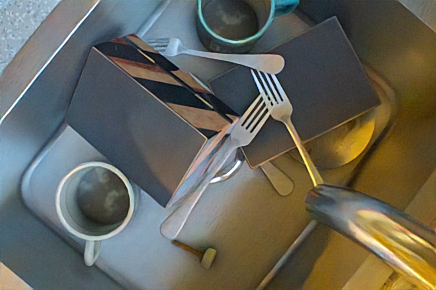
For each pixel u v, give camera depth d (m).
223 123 0.529
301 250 0.624
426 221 0.472
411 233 0.200
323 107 0.553
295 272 0.592
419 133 0.559
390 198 0.515
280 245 0.643
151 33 0.649
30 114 0.528
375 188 0.563
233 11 0.643
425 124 0.561
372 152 0.641
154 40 0.636
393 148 0.595
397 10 0.492
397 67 0.591
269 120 0.561
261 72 0.562
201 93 0.553
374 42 0.580
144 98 0.524
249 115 0.564
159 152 0.537
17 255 0.509
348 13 0.566
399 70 0.594
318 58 0.553
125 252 0.643
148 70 0.544
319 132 0.554
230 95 0.566
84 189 0.639
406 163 0.537
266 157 0.561
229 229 0.644
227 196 0.644
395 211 0.213
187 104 0.528
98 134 0.573
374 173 0.594
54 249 0.591
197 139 0.507
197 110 0.527
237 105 0.565
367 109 0.546
